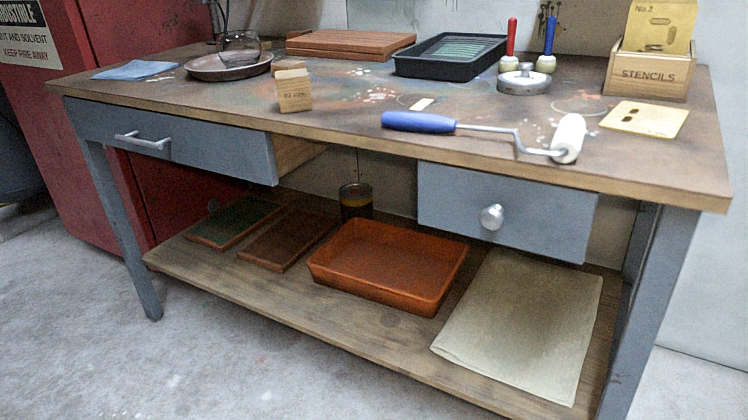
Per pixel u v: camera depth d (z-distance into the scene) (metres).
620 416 0.730
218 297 1.623
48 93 1.448
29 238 2.029
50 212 2.230
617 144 0.627
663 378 1.235
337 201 1.667
